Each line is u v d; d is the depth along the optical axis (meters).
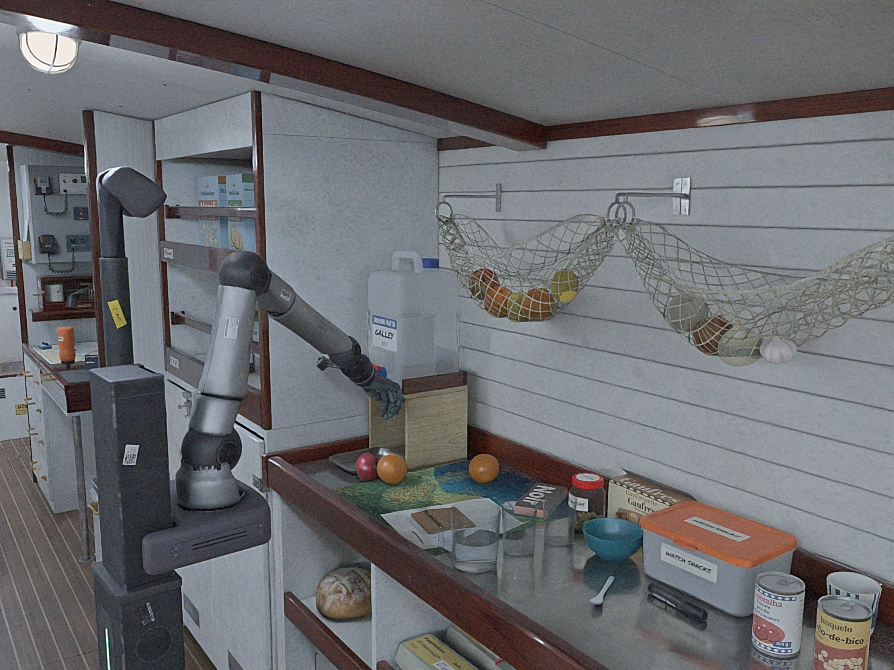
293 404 2.201
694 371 1.671
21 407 5.516
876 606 1.283
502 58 1.451
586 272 1.718
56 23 1.349
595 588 1.495
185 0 1.330
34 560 3.646
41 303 4.417
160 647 1.489
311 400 2.230
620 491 1.759
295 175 2.114
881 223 1.330
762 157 1.499
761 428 1.552
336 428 2.288
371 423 2.301
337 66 1.630
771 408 1.529
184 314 2.855
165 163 2.816
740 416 1.593
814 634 1.338
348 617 2.098
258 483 2.188
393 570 1.612
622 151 1.779
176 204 2.856
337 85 1.635
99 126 2.704
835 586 1.295
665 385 1.737
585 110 1.750
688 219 1.649
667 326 1.718
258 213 2.070
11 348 5.879
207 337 2.985
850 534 1.422
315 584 2.251
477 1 1.170
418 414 2.146
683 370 1.693
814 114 1.401
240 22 1.428
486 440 2.268
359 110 2.113
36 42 1.534
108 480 1.459
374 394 2.008
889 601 1.361
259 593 2.264
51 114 2.950
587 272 1.718
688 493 1.638
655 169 1.708
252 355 2.650
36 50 1.544
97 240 2.749
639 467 1.821
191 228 2.898
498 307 1.860
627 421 1.841
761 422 1.554
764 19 1.092
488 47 1.395
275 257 2.113
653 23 1.166
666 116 1.663
